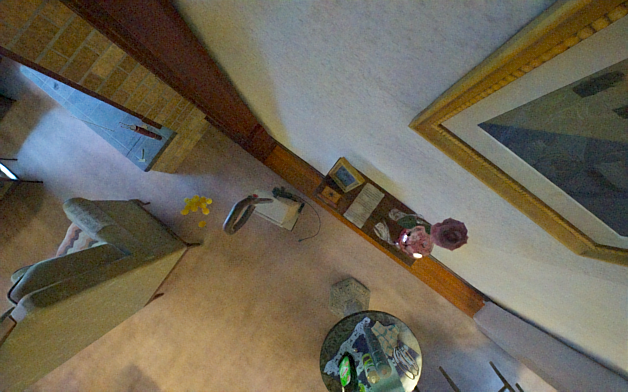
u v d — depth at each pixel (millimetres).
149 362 1593
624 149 152
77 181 1666
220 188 1653
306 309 1604
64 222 1651
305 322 1599
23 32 597
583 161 183
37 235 1648
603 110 141
